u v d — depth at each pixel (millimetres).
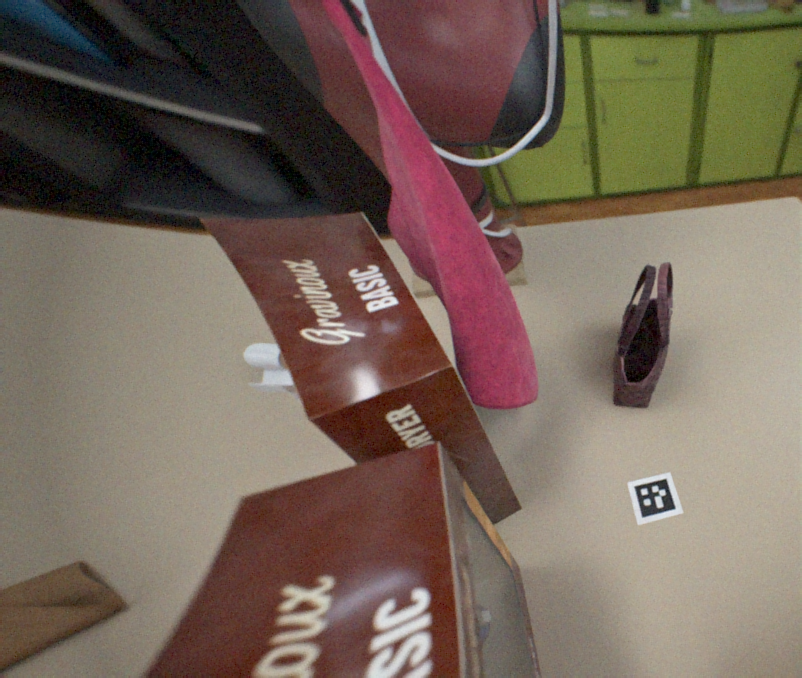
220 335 728
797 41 2465
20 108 2168
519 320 522
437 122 579
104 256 809
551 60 510
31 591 522
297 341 363
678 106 2481
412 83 547
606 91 2312
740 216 1080
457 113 567
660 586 522
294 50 561
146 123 2140
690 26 2234
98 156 2258
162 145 2457
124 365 685
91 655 494
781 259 973
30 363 681
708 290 889
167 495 574
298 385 336
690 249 977
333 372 345
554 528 559
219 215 2208
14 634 490
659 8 2249
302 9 532
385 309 393
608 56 2212
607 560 537
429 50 534
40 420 633
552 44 495
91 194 2122
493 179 2445
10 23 2045
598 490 595
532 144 615
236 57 1876
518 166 2437
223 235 435
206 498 570
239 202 2289
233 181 2244
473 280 435
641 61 2239
